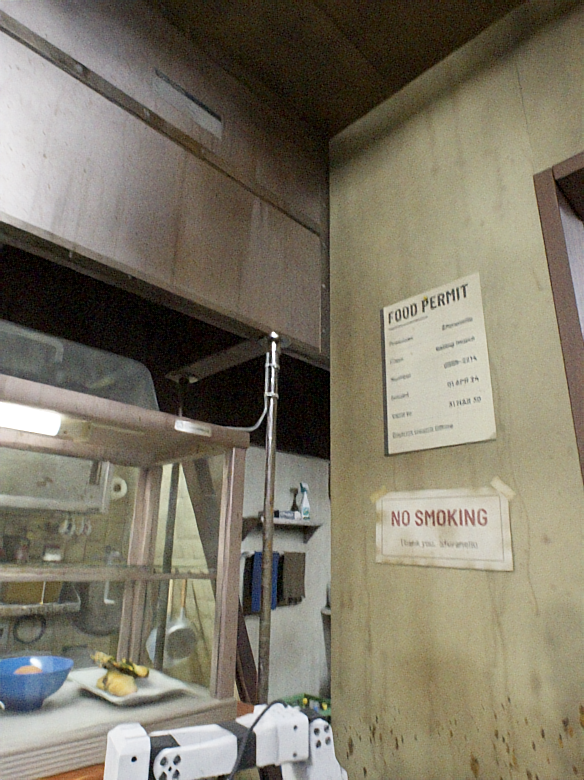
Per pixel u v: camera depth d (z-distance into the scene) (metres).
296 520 3.379
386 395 0.944
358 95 1.141
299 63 1.068
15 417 0.678
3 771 0.535
